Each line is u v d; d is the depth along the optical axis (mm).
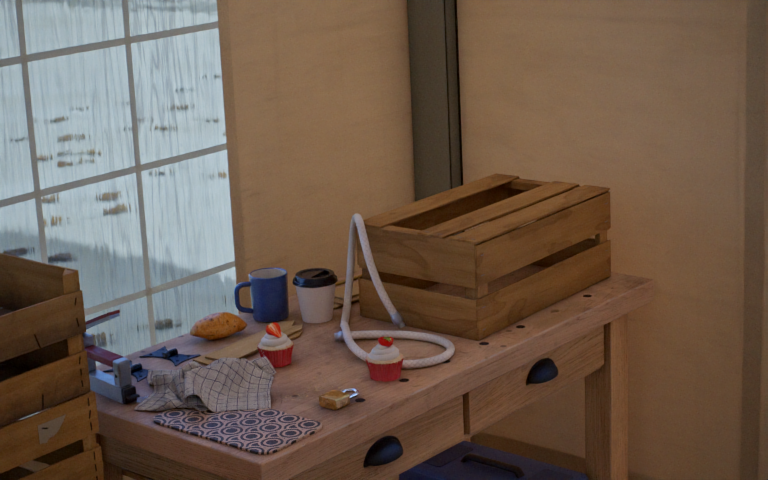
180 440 2551
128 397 2695
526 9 3481
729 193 3240
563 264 3165
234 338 3038
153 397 2729
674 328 3411
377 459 2713
